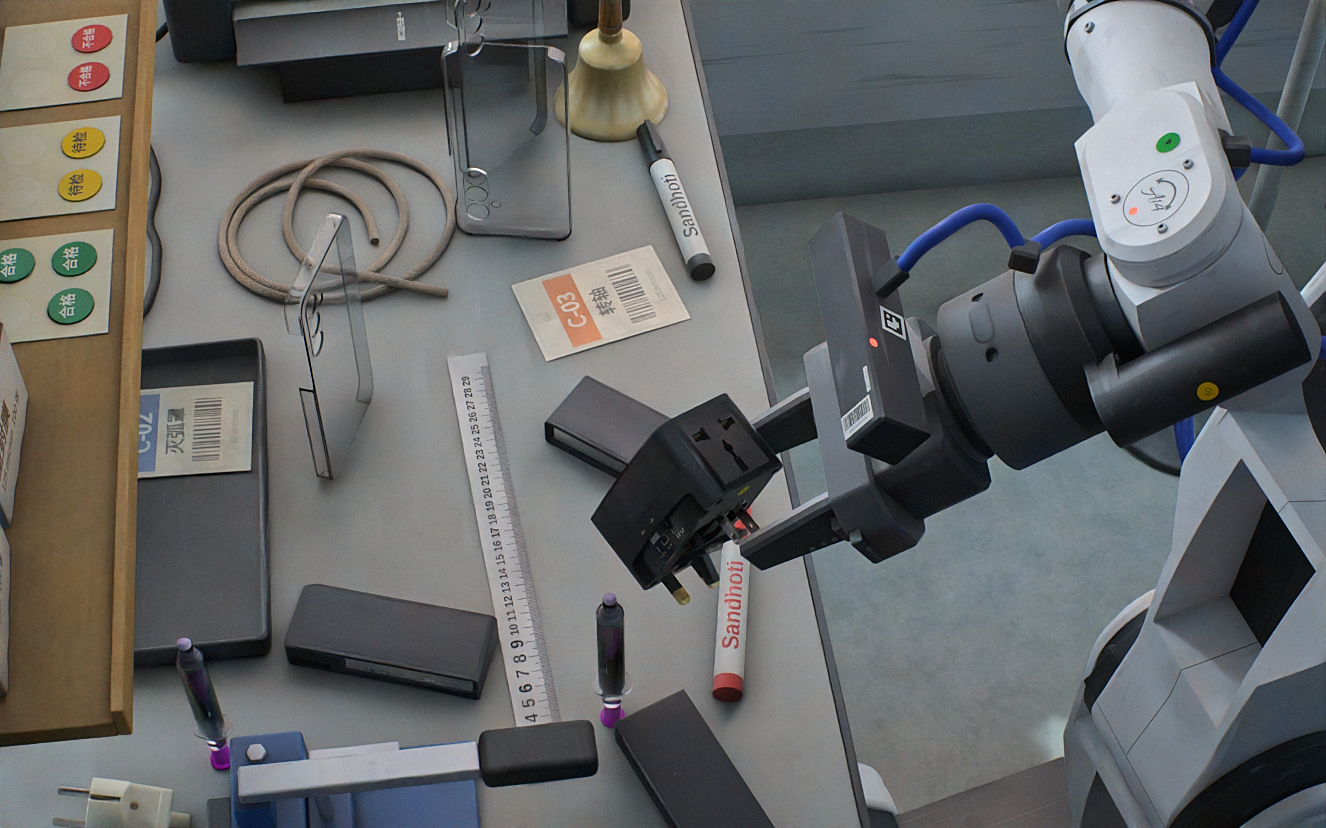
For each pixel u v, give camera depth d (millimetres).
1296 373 934
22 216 1085
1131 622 1320
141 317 1051
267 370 1296
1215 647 1233
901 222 2475
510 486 1239
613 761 1122
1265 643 1228
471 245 1368
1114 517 2198
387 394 1285
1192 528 1180
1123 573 2151
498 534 1217
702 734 1109
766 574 1203
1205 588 1239
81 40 1175
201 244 1366
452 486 1240
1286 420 1163
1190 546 1189
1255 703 1162
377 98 1459
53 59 1167
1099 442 2263
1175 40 1011
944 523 2191
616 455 1230
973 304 948
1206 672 1222
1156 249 880
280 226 1377
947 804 1787
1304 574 1161
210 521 1217
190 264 1354
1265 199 2052
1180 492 1186
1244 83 2444
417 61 1443
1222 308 899
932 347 970
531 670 1157
